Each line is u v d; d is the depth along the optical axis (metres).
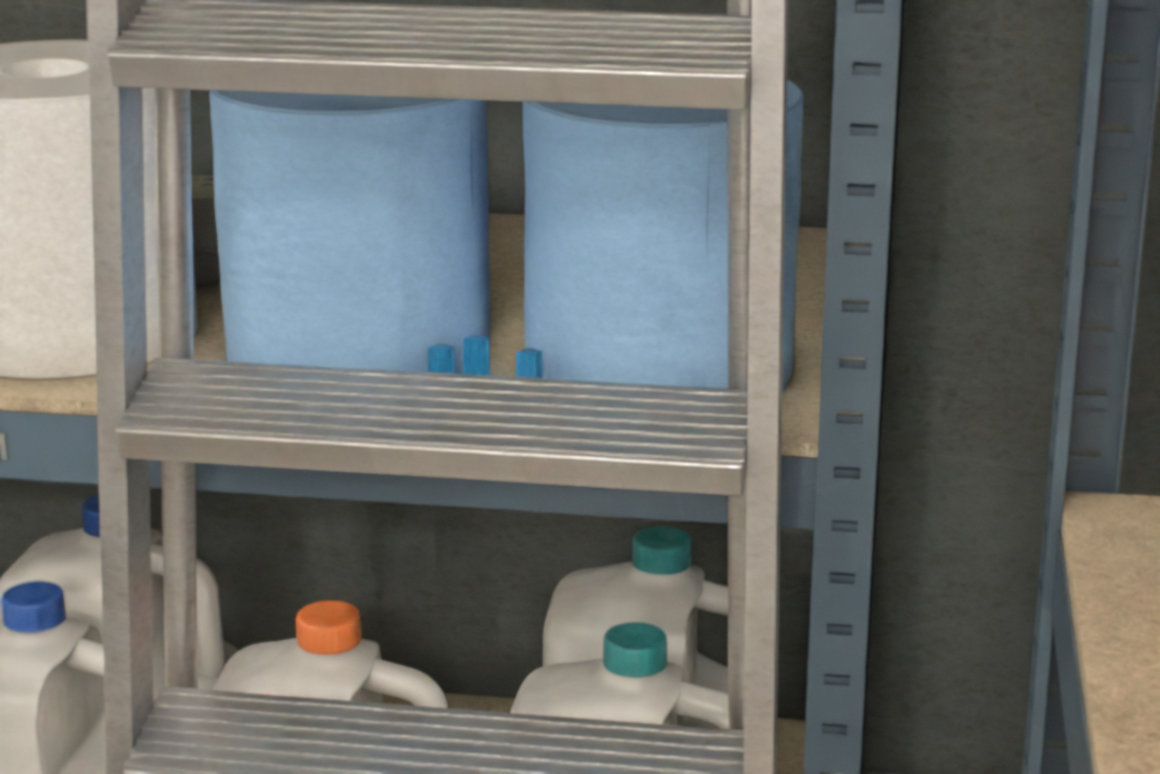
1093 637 1.083
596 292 1.448
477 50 1.258
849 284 1.371
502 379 1.370
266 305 1.489
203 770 1.398
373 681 1.623
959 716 2.048
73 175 1.481
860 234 1.359
